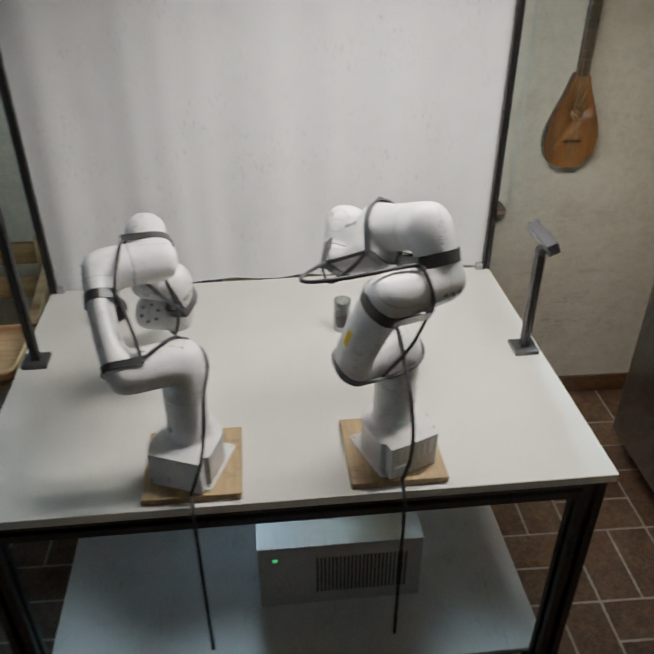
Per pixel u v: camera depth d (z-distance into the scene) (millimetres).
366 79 1787
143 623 1851
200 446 1325
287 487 1359
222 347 1760
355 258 1199
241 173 1885
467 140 1898
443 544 2049
